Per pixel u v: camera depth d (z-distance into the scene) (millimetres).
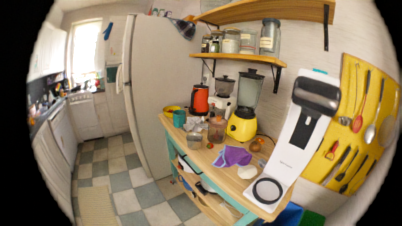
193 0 1095
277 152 329
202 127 719
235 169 423
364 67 191
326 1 167
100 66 1460
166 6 1163
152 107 838
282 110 627
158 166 1014
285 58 563
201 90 833
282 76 599
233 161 455
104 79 1267
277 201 237
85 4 562
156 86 815
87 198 343
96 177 695
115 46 1208
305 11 320
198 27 882
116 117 1519
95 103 1196
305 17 372
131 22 522
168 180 1102
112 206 487
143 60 685
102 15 1066
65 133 574
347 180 228
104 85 1291
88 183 534
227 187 337
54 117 367
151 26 631
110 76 1234
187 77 981
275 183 311
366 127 197
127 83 686
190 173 808
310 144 242
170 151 883
